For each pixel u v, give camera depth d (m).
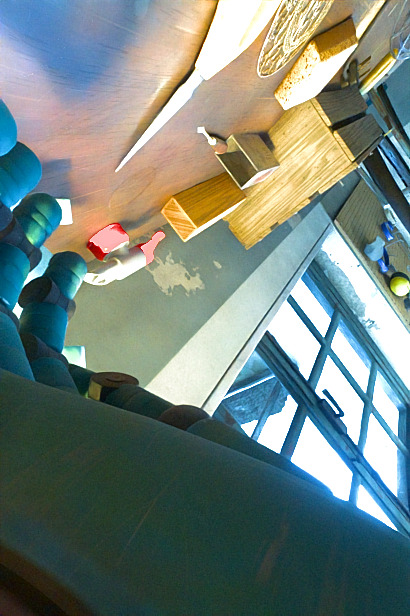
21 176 0.088
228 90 0.334
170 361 0.567
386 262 1.554
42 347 0.099
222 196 0.626
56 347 0.105
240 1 0.221
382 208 2.175
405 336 1.515
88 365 0.469
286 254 1.024
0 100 0.067
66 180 0.267
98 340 0.495
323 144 0.576
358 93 0.819
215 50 0.235
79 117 0.211
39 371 0.092
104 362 0.486
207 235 0.788
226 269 0.782
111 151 0.277
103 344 0.497
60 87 0.183
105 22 0.175
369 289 1.489
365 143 0.667
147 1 0.185
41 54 0.165
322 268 1.549
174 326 0.603
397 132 1.041
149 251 0.484
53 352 0.103
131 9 0.181
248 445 0.074
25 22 0.154
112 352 0.501
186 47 0.230
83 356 0.236
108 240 0.441
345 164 0.575
